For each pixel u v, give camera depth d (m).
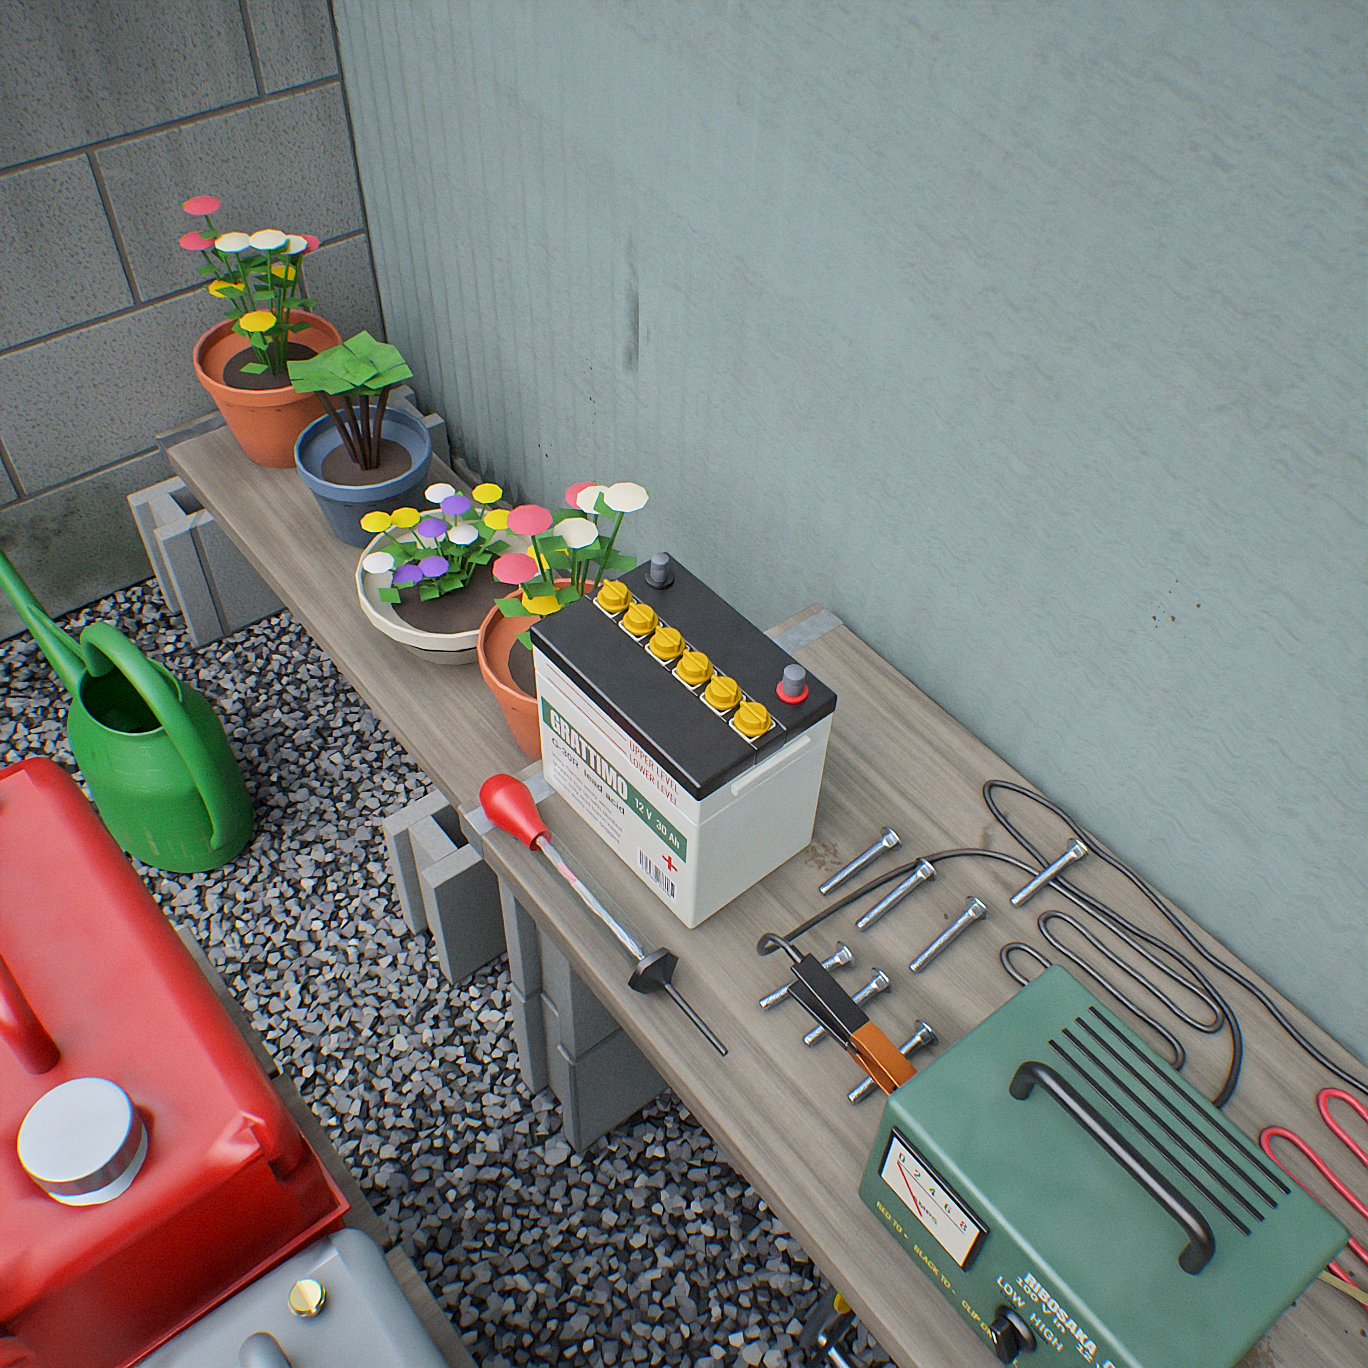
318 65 1.549
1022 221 0.886
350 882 1.529
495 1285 1.246
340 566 1.540
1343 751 0.878
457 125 1.430
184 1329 0.674
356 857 1.556
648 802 0.960
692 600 0.997
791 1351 1.220
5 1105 0.625
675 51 1.084
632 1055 1.258
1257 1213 0.738
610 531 1.577
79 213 1.481
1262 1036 0.975
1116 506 0.930
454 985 1.451
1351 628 0.827
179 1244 0.630
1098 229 0.840
